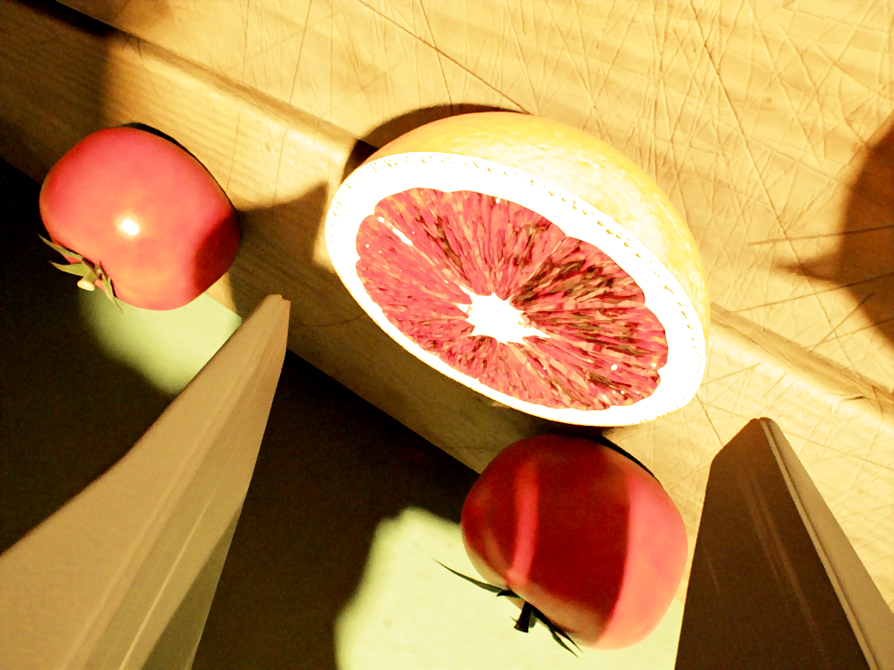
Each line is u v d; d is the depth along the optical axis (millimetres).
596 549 138
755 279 100
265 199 187
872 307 90
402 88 118
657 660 223
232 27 136
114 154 174
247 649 222
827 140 77
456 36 101
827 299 94
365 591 236
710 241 100
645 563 139
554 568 139
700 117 86
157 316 317
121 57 178
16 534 245
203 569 65
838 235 85
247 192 191
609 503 143
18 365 296
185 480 50
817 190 83
